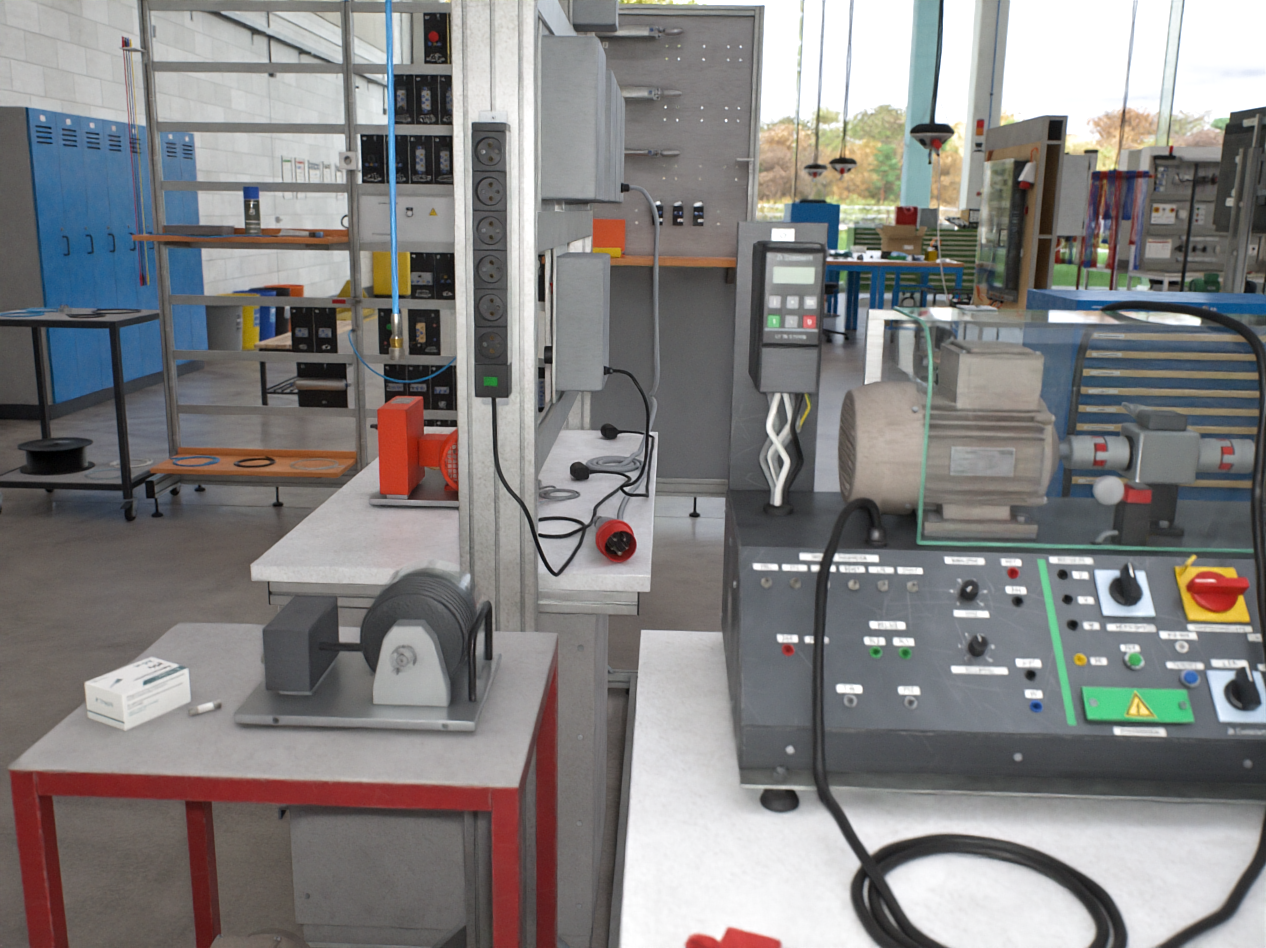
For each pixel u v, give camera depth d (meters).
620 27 4.572
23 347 6.908
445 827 2.013
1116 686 1.153
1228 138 7.948
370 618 1.373
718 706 1.355
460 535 1.788
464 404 1.742
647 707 1.349
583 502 2.284
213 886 1.757
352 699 1.385
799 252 1.287
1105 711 1.129
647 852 1.044
